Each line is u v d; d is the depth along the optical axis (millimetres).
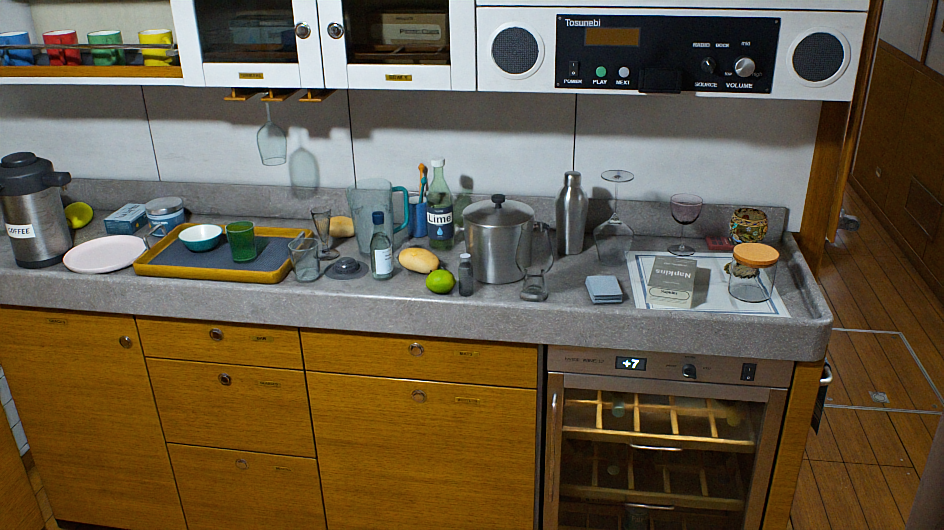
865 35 1777
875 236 4263
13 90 2239
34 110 2257
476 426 1903
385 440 1971
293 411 1978
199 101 2159
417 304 1754
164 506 2220
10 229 1949
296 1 1671
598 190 2085
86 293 1897
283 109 2129
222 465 2106
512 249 1825
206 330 1909
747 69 1555
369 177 2178
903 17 4212
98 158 2293
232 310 1846
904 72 4171
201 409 2028
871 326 3403
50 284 1904
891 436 2723
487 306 1727
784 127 1932
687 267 1828
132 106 2199
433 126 2081
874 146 4592
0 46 1834
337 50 1705
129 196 2315
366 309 1782
